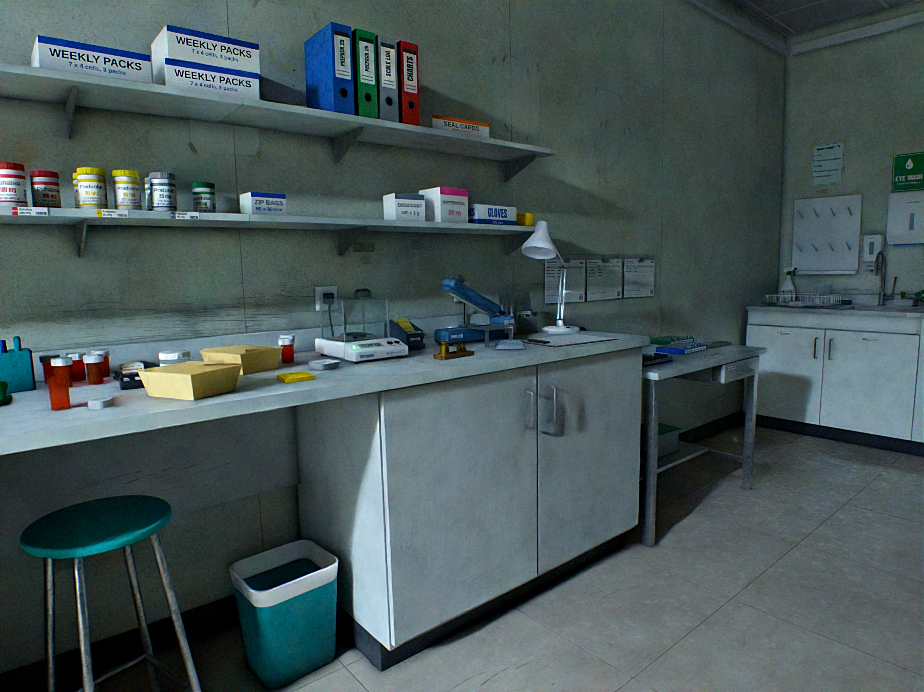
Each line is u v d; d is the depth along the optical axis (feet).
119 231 5.325
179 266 5.693
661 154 10.869
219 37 5.122
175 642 5.952
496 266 8.418
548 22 8.661
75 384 4.817
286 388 4.482
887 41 12.370
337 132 6.356
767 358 13.185
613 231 10.117
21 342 4.910
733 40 12.298
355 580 5.730
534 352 6.142
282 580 5.932
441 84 7.513
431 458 5.372
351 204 6.845
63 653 5.287
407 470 5.207
